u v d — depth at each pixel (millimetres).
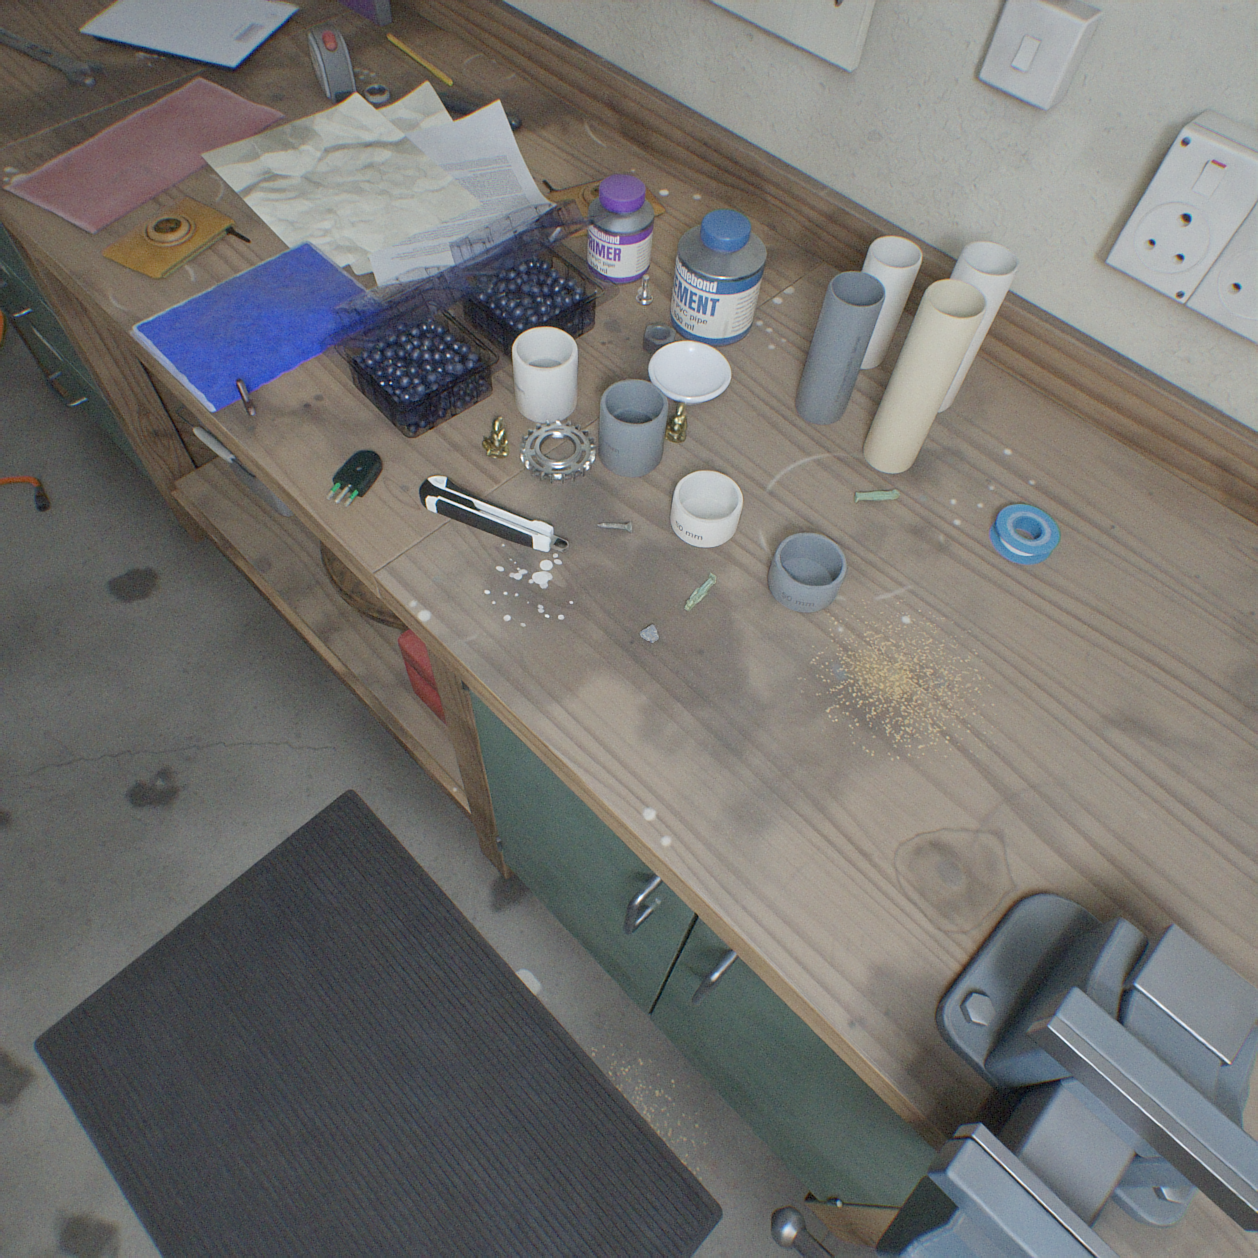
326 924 1491
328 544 829
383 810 1599
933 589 790
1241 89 674
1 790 1591
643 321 956
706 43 985
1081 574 805
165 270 960
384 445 852
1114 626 778
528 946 1489
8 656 1729
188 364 887
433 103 1138
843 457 867
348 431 860
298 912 1499
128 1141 1321
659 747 702
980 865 663
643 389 820
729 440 872
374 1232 1276
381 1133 1339
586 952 1488
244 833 1568
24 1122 1331
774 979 632
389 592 770
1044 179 814
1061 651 762
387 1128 1342
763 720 718
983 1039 585
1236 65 668
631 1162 1332
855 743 710
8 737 1643
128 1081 1359
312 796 1608
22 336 1939
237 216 1022
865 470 859
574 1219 1293
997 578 799
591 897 1117
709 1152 1346
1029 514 817
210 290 944
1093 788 699
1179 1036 503
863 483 851
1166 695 744
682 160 1080
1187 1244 547
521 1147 1335
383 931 1486
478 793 1251
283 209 1029
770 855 661
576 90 1137
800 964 622
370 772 1635
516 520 796
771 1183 1329
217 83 1163
